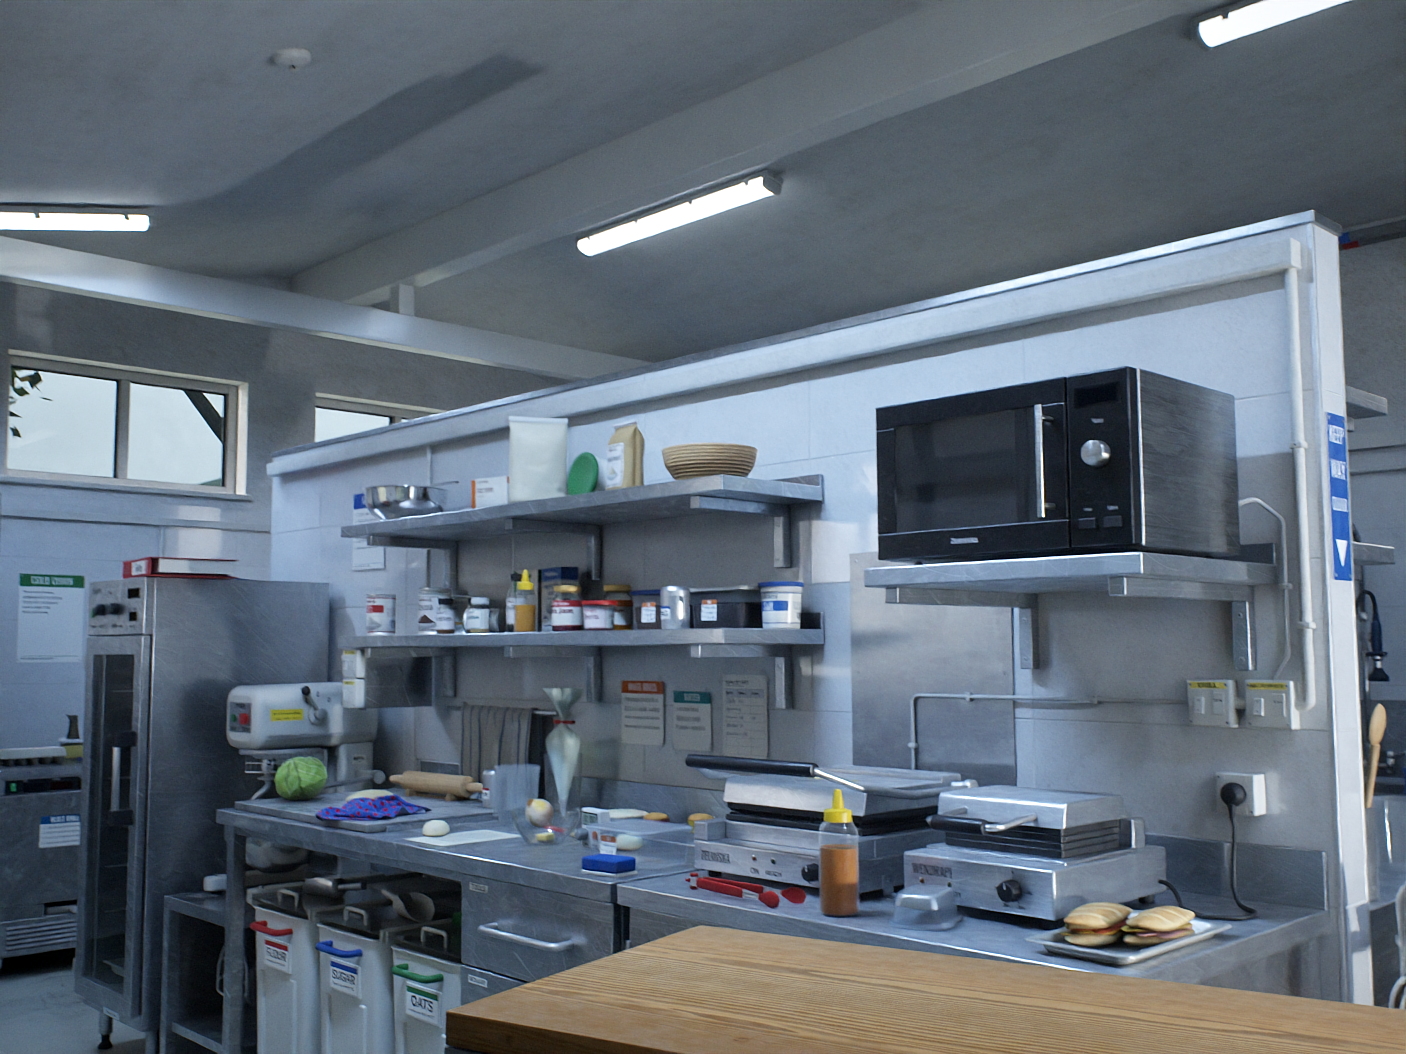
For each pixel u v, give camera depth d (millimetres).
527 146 5389
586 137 5388
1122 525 2124
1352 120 4691
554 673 3927
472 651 4231
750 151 4935
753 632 3019
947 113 5008
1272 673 2426
